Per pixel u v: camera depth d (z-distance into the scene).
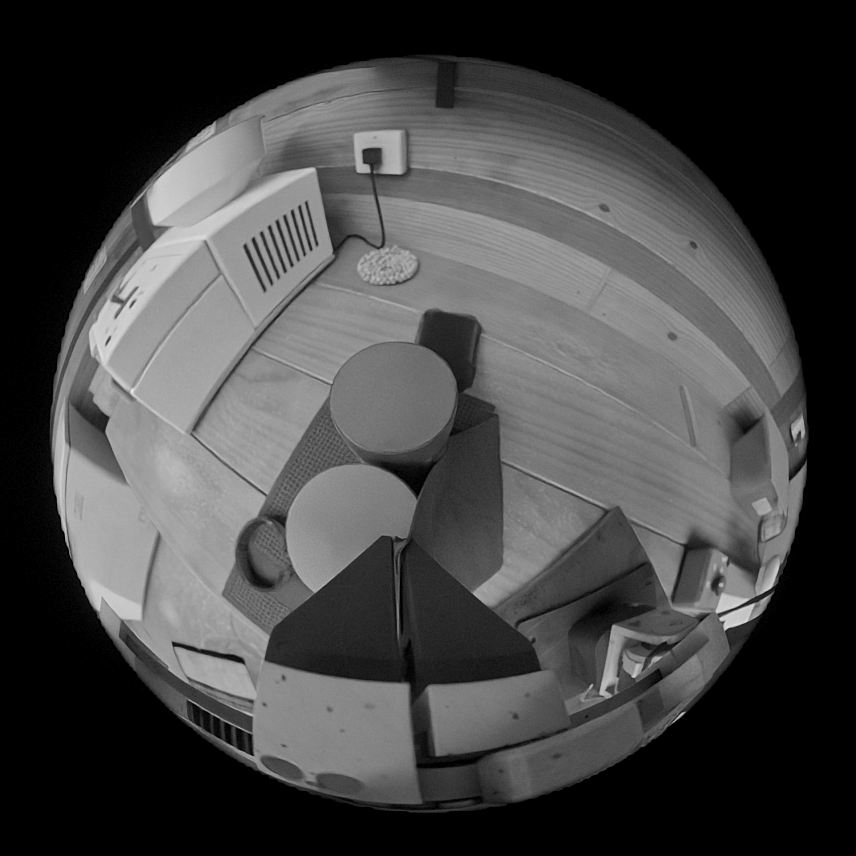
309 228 0.338
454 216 0.377
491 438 0.311
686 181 0.105
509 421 0.333
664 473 0.311
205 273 0.224
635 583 0.239
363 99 0.181
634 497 0.299
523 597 0.248
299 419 0.328
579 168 0.213
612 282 0.347
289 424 0.326
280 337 0.377
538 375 0.360
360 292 0.412
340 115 0.217
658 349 0.391
